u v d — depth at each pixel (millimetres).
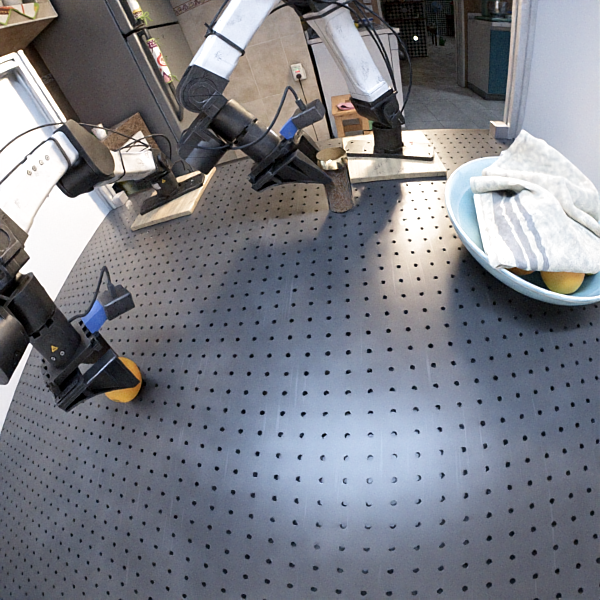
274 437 306
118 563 226
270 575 208
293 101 1730
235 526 248
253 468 288
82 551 236
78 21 733
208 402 350
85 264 670
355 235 459
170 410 354
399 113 464
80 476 311
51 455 341
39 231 570
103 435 349
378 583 183
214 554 229
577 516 155
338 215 498
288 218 526
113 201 809
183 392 367
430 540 198
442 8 5377
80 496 290
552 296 232
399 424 281
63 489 299
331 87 1681
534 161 308
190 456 309
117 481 300
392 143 528
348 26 326
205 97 318
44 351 241
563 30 252
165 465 307
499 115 2005
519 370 270
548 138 420
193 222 608
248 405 336
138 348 434
